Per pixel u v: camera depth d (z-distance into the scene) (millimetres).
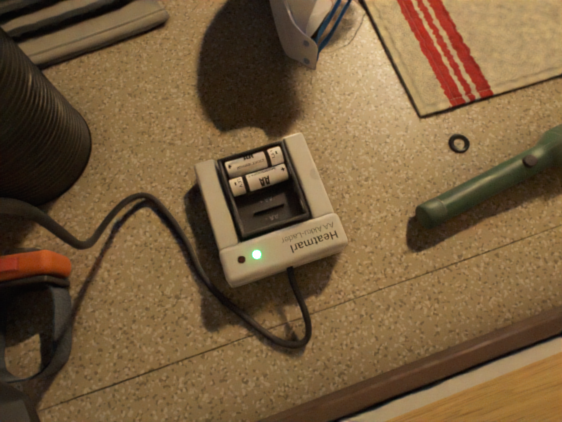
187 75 382
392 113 371
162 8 399
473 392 177
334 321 312
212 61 387
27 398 86
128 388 296
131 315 313
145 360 302
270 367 302
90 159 354
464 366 275
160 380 298
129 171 350
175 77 381
